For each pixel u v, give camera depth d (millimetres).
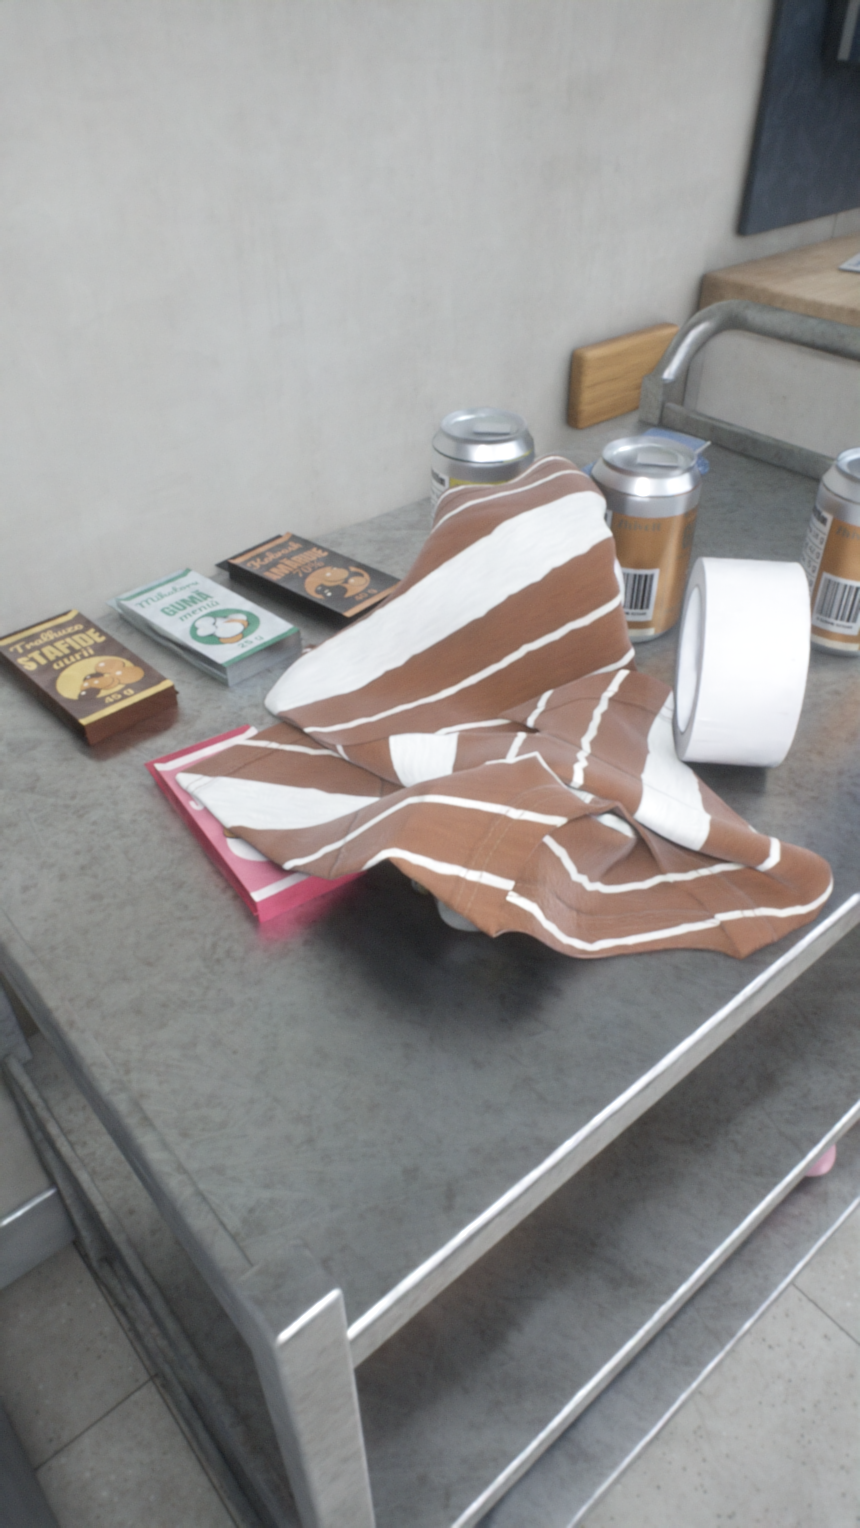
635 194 980
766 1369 1078
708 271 1105
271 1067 406
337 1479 379
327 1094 397
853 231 1246
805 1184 1078
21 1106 828
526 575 529
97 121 647
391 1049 413
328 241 793
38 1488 967
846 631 616
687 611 561
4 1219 1097
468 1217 358
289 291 792
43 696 588
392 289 852
